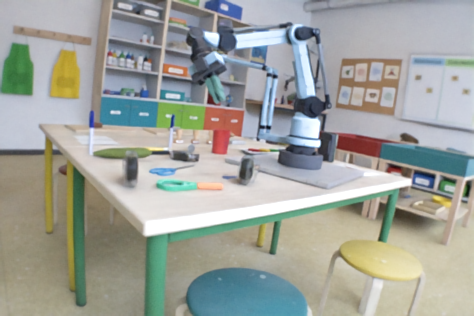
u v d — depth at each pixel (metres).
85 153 0.950
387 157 2.504
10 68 2.968
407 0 4.435
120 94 3.577
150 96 3.923
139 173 0.799
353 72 5.214
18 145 3.211
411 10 4.401
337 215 2.640
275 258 1.730
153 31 3.884
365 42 5.028
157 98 3.796
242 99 4.721
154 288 0.569
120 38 3.354
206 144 1.505
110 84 3.748
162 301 0.586
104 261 1.440
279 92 5.711
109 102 3.405
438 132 4.200
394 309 1.310
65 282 1.212
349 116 5.314
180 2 3.703
